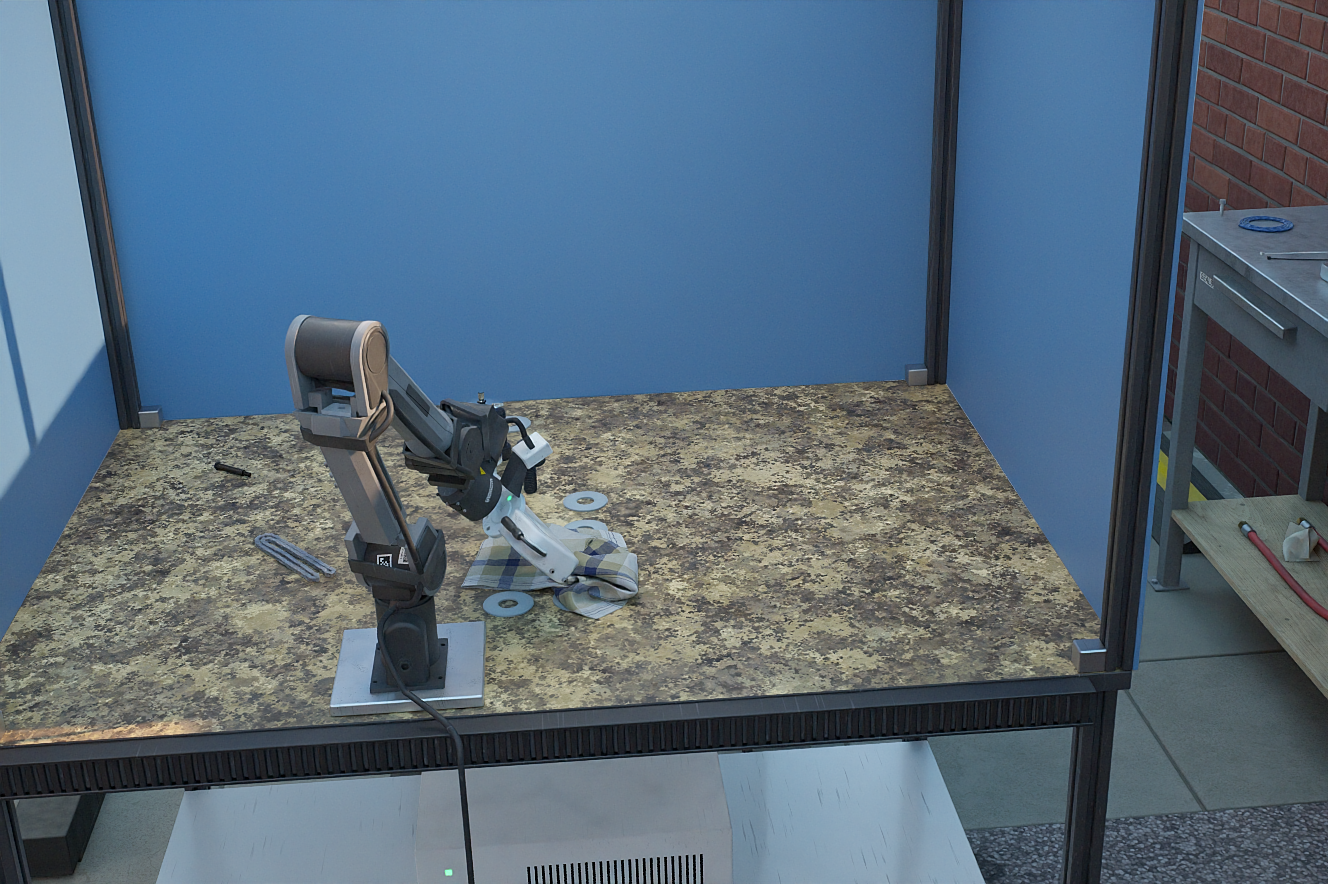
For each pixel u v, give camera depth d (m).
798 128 2.444
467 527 2.175
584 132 2.421
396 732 1.740
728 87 2.412
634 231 2.486
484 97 2.390
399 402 1.706
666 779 2.407
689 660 1.852
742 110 2.427
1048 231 2.021
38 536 2.093
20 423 2.048
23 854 1.832
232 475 2.348
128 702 1.803
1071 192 1.925
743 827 2.619
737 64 2.400
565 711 1.770
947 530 2.129
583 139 2.425
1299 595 3.300
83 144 2.348
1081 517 1.955
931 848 2.558
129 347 2.483
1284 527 3.591
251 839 2.625
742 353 2.576
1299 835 2.929
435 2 2.333
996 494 2.223
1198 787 3.067
